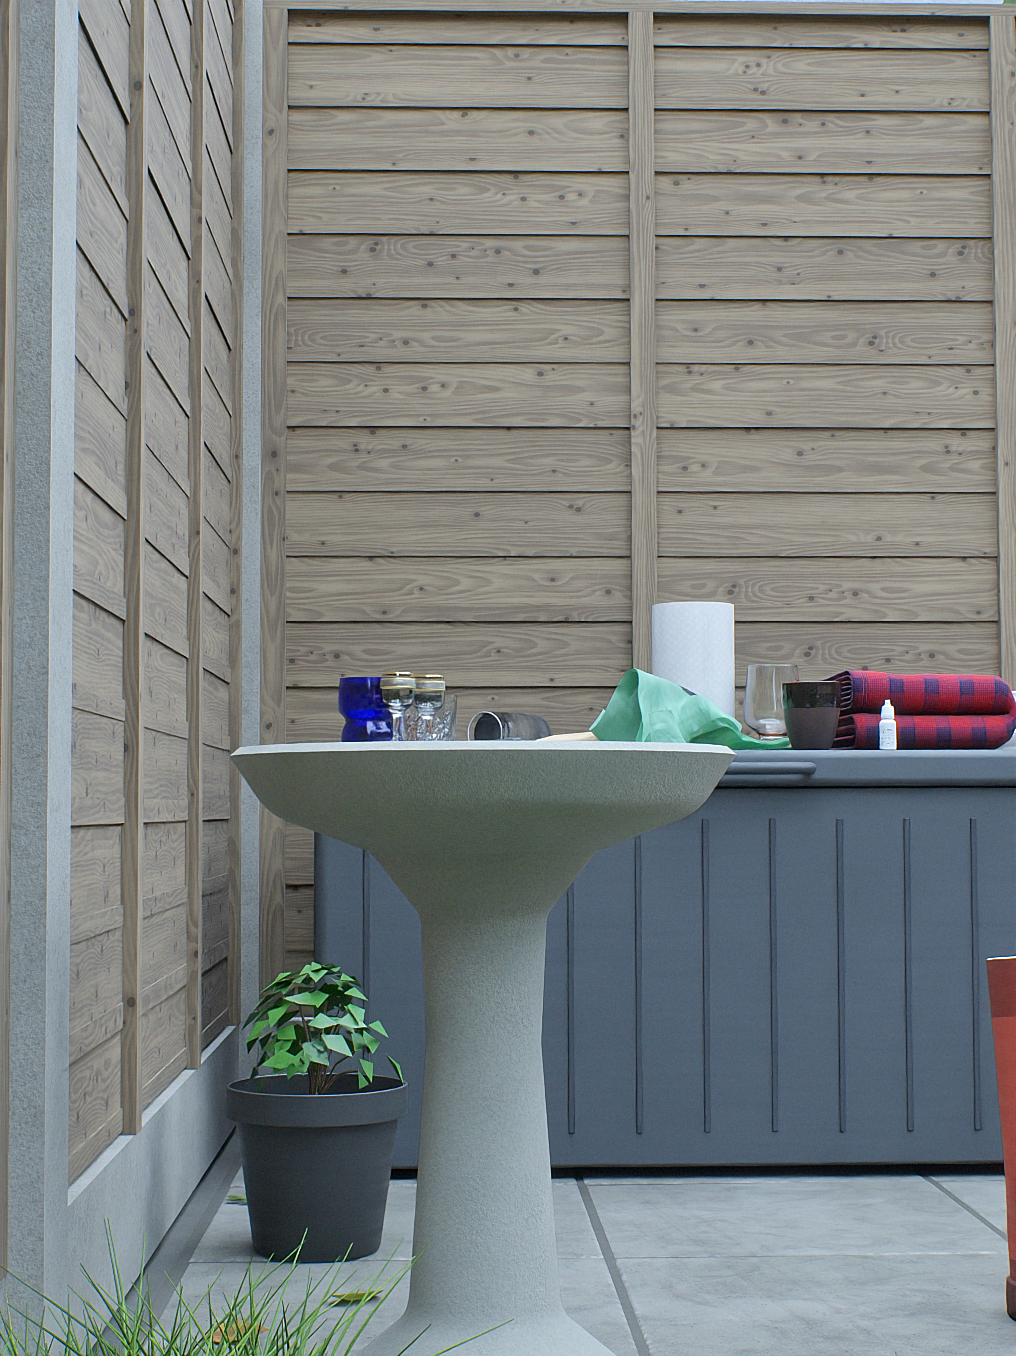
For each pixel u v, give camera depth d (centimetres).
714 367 349.9
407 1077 281.1
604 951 282.9
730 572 348.1
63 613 163.7
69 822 166.2
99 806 206.3
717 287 350.3
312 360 347.5
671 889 283.6
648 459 347.0
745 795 284.6
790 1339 196.4
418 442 347.8
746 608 347.5
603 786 154.8
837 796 285.0
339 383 347.8
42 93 159.8
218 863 321.0
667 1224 251.7
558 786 153.4
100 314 208.9
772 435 349.8
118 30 219.9
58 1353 160.8
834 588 348.5
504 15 352.1
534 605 346.4
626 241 350.7
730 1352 191.8
